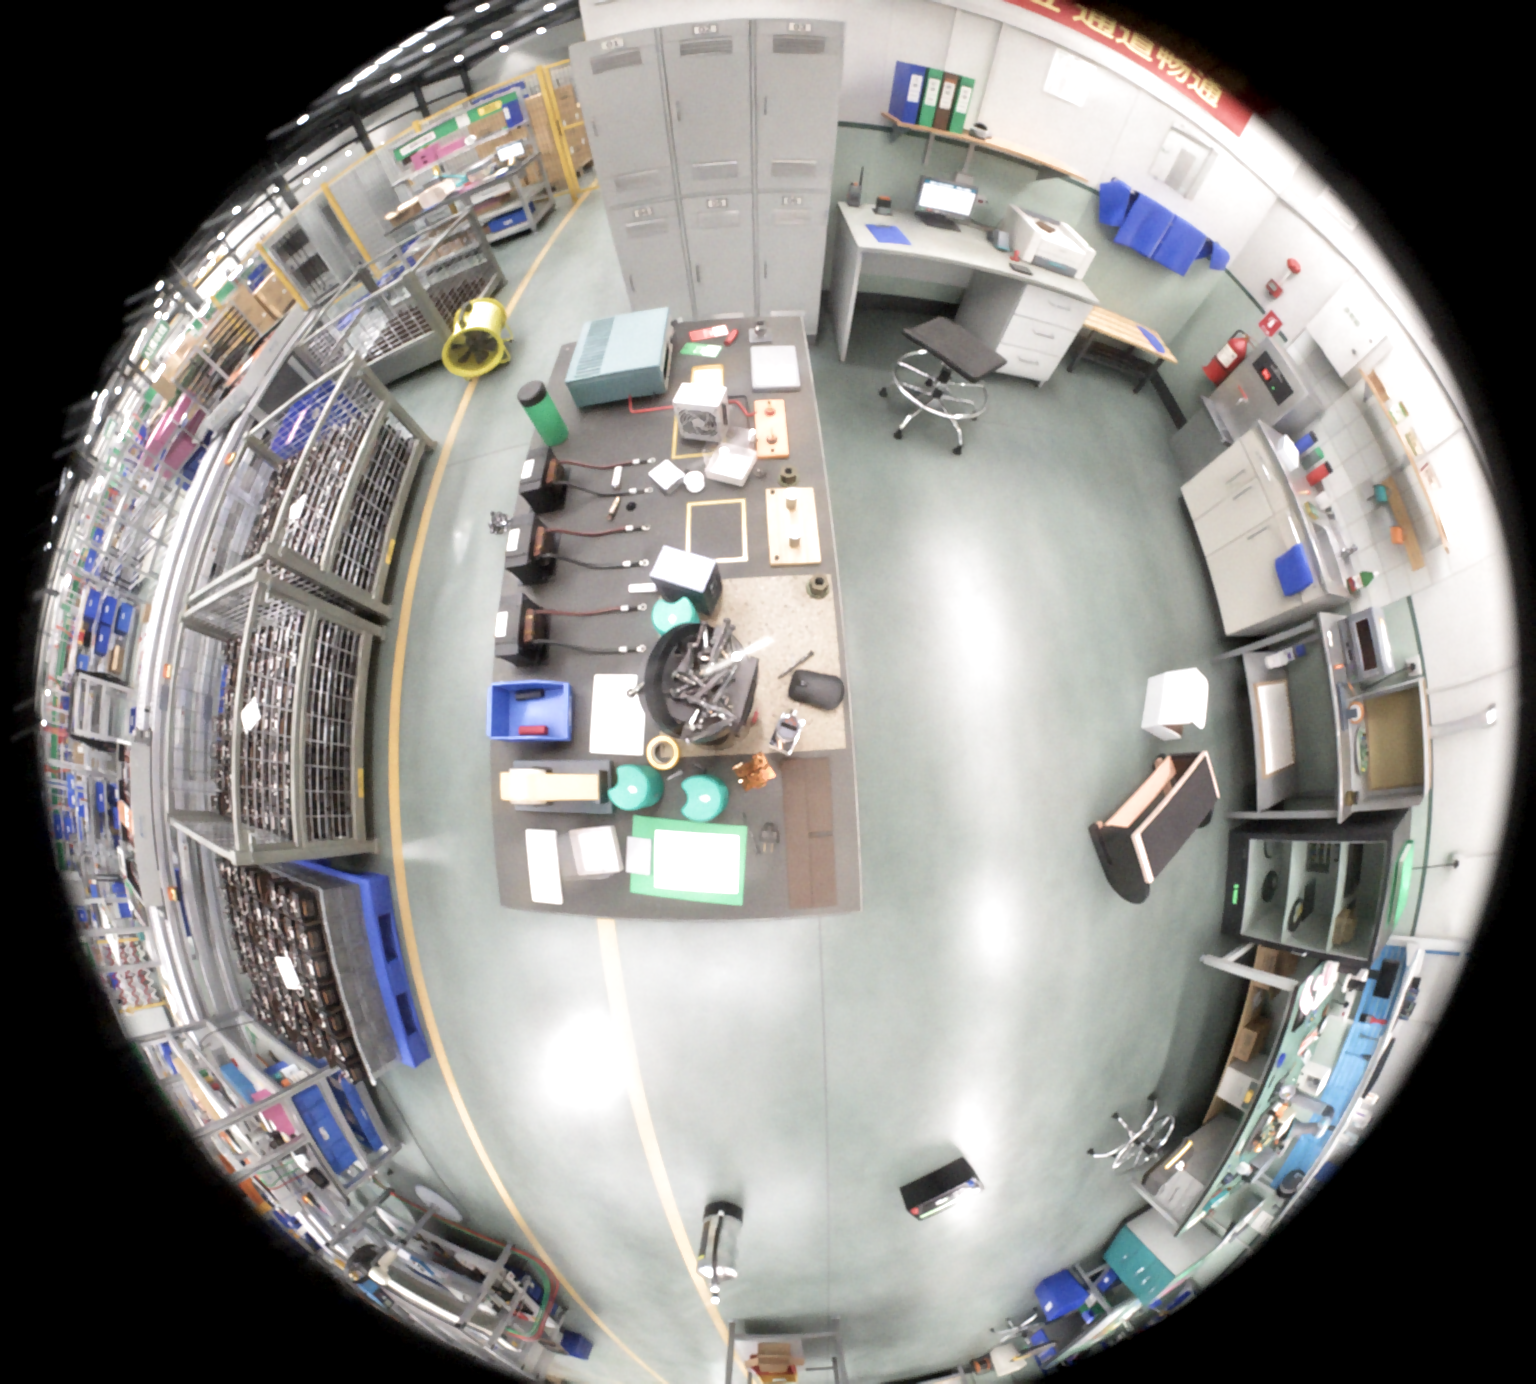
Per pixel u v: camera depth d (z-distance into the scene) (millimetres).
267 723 1081
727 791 810
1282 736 1394
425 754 1609
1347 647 907
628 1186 1211
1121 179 787
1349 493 831
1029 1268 890
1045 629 1744
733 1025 1440
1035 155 793
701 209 1163
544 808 799
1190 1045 1314
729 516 937
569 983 1453
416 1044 1256
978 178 1112
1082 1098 1307
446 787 1587
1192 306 1401
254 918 908
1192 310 1433
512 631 783
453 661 1687
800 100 652
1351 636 871
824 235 1330
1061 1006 1434
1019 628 1742
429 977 1411
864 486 1848
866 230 1295
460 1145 1177
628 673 872
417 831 1545
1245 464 1294
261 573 902
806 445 975
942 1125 1321
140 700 874
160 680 919
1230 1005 1344
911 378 1992
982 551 1803
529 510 938
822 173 1005
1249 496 1330
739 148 875
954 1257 1028
